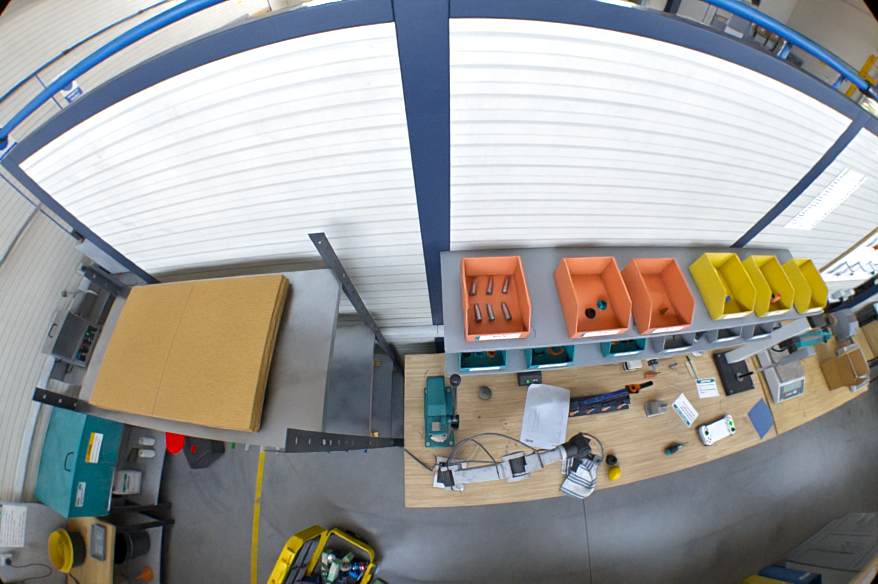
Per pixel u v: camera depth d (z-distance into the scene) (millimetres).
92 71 1346
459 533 1652
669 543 1459
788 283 624
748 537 1341
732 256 689
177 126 405
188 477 1800
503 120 466
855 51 2028
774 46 3983
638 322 662
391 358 1338
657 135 466
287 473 1861
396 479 1846
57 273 1358
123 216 571
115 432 1351
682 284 647
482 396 1260
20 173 356
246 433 524
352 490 1809
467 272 746
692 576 1299
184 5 255
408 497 1069
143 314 635
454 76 395
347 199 622
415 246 787
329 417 893
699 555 1368
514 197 635
